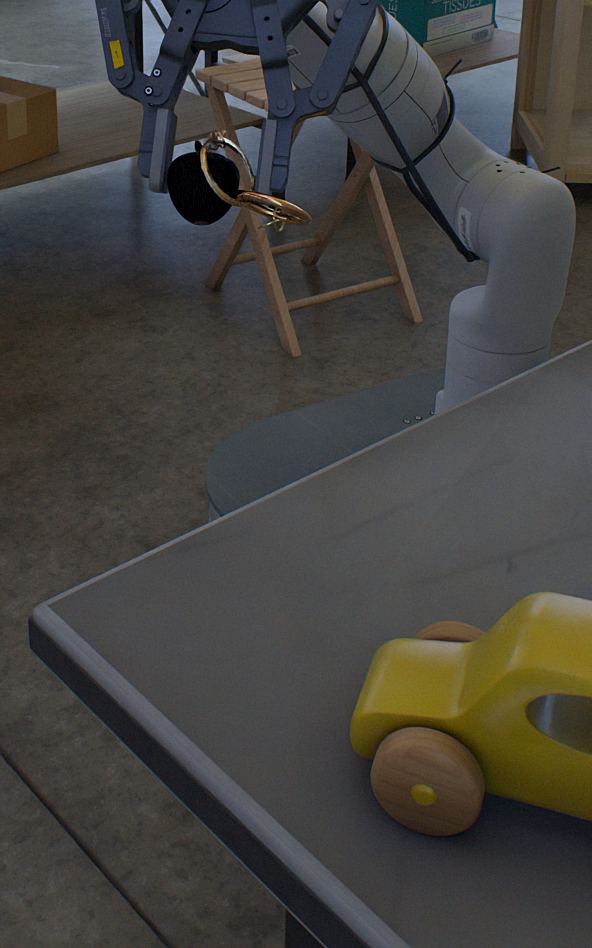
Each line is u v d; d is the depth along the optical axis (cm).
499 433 59.8
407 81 99.6
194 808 41.6
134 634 47.0
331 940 36.9
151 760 43.3
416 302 228.8
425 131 103.1
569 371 65.3
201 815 41.4
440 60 318.1
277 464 130.7
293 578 49.9
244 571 50.3
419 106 100.8
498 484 55.8
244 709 43.4
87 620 47.7
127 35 60.4
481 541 52.0
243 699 43.8
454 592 49.0
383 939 35.3
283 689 44.3
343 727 42.6
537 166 286.3
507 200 109.1
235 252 233.3
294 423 138.2
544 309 113.4
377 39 97.3
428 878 37.1
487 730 37.7
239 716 43.1
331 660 45.6
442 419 61.0
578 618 38.2
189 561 51.0
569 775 37.2
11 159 244.4
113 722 44.9
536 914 35.9
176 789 42.3
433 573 50.1
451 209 114.1
